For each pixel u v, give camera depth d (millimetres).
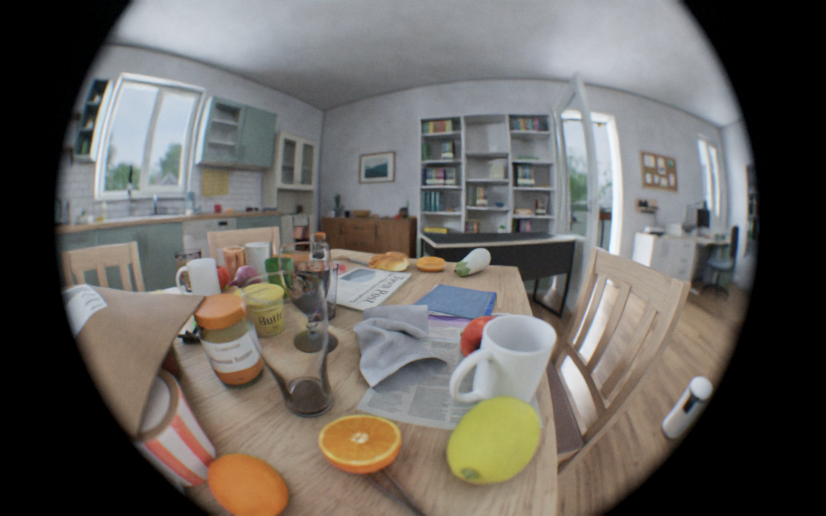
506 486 66
